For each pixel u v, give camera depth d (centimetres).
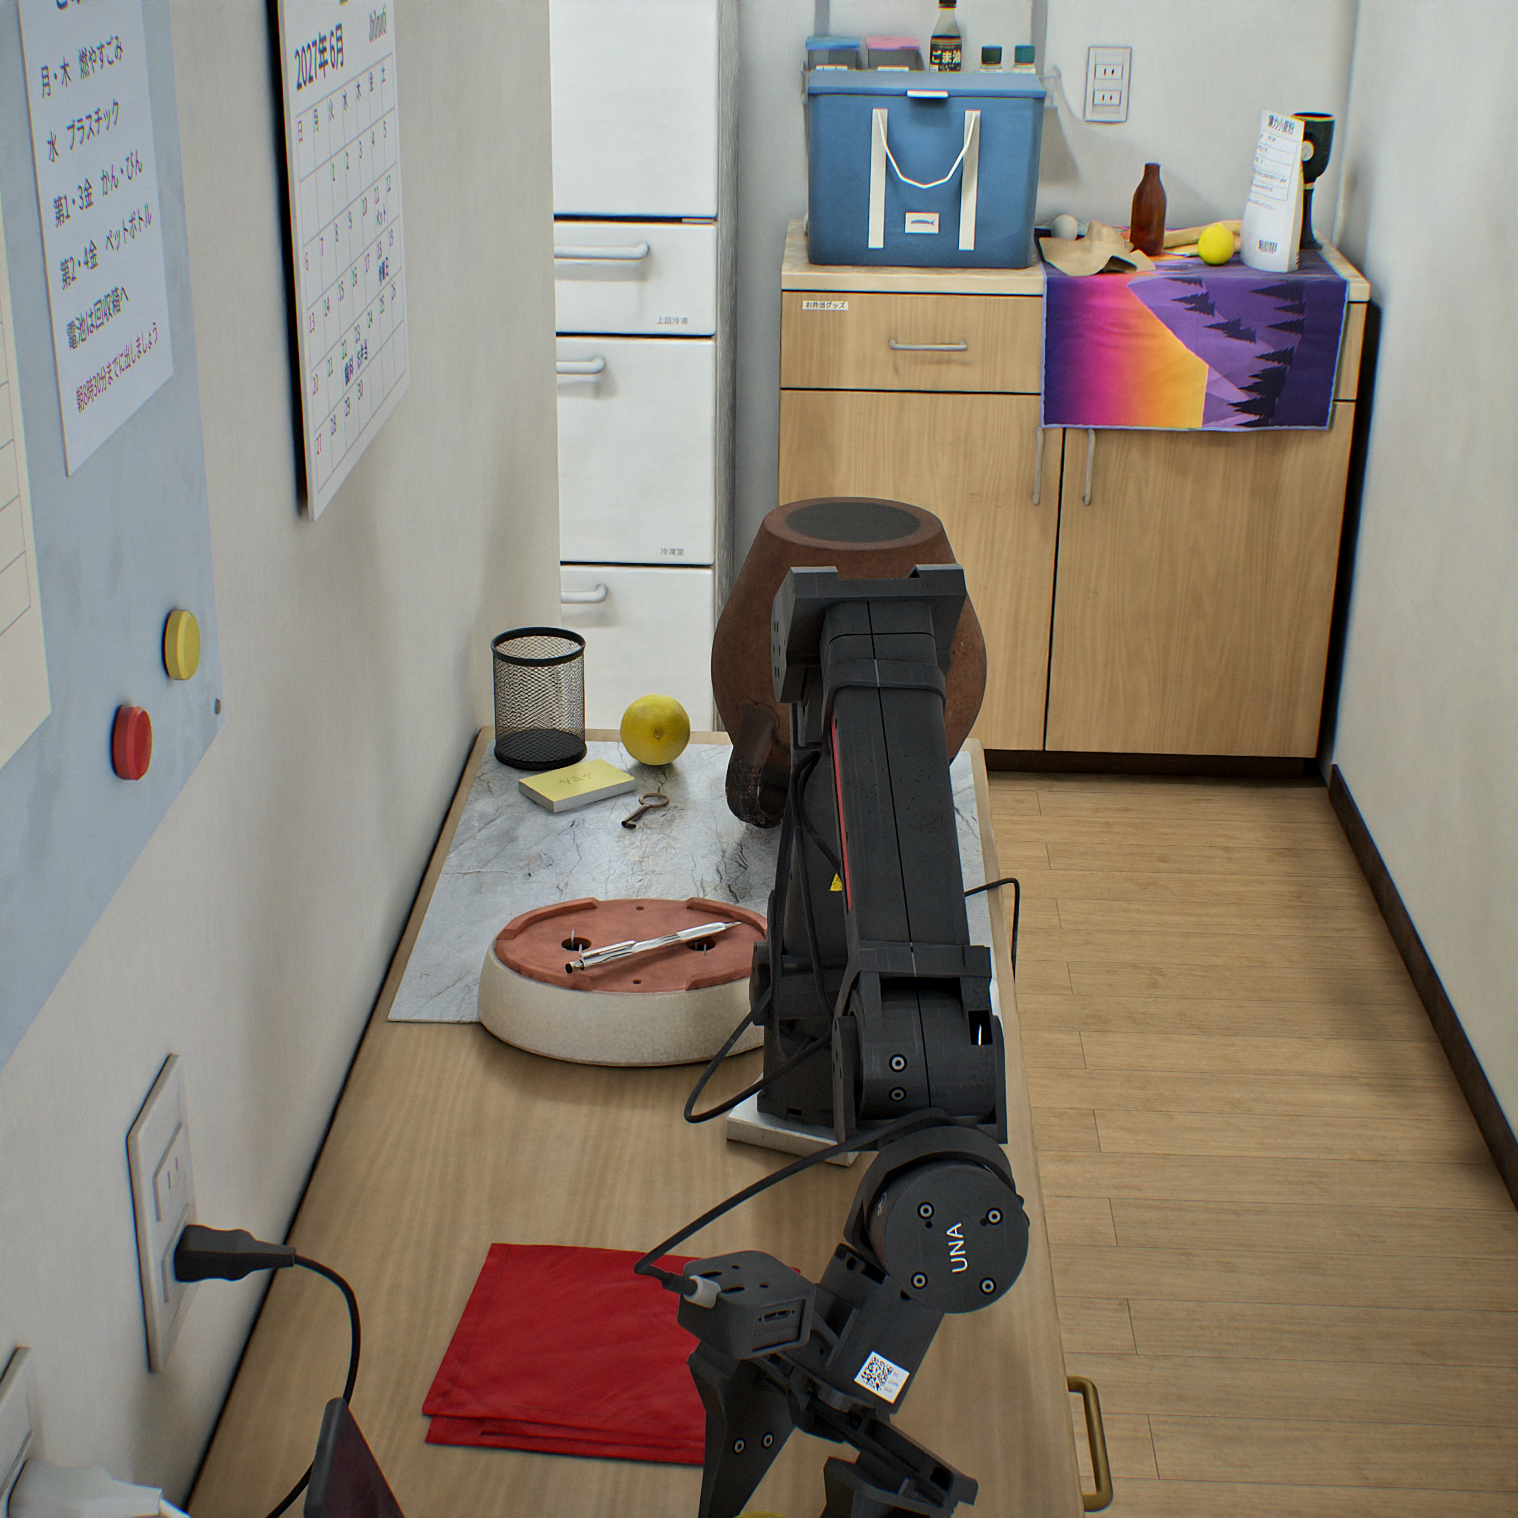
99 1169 103.0
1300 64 427.2
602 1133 149.5
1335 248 435.8
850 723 114.3
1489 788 325.8
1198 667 418.7
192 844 116.8
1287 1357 277.1
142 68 102.5
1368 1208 305.6
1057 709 422.8
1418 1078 335.8
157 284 105.6
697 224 366.9
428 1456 121.2
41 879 92.4
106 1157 104.0
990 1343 130.3
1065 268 398.7
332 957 151.2
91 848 98.6
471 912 177.1
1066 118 432.4
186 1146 114.5
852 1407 108.1
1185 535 409.6
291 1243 138.2
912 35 427.9
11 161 86.9
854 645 116.2
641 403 377.3
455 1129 149.8
